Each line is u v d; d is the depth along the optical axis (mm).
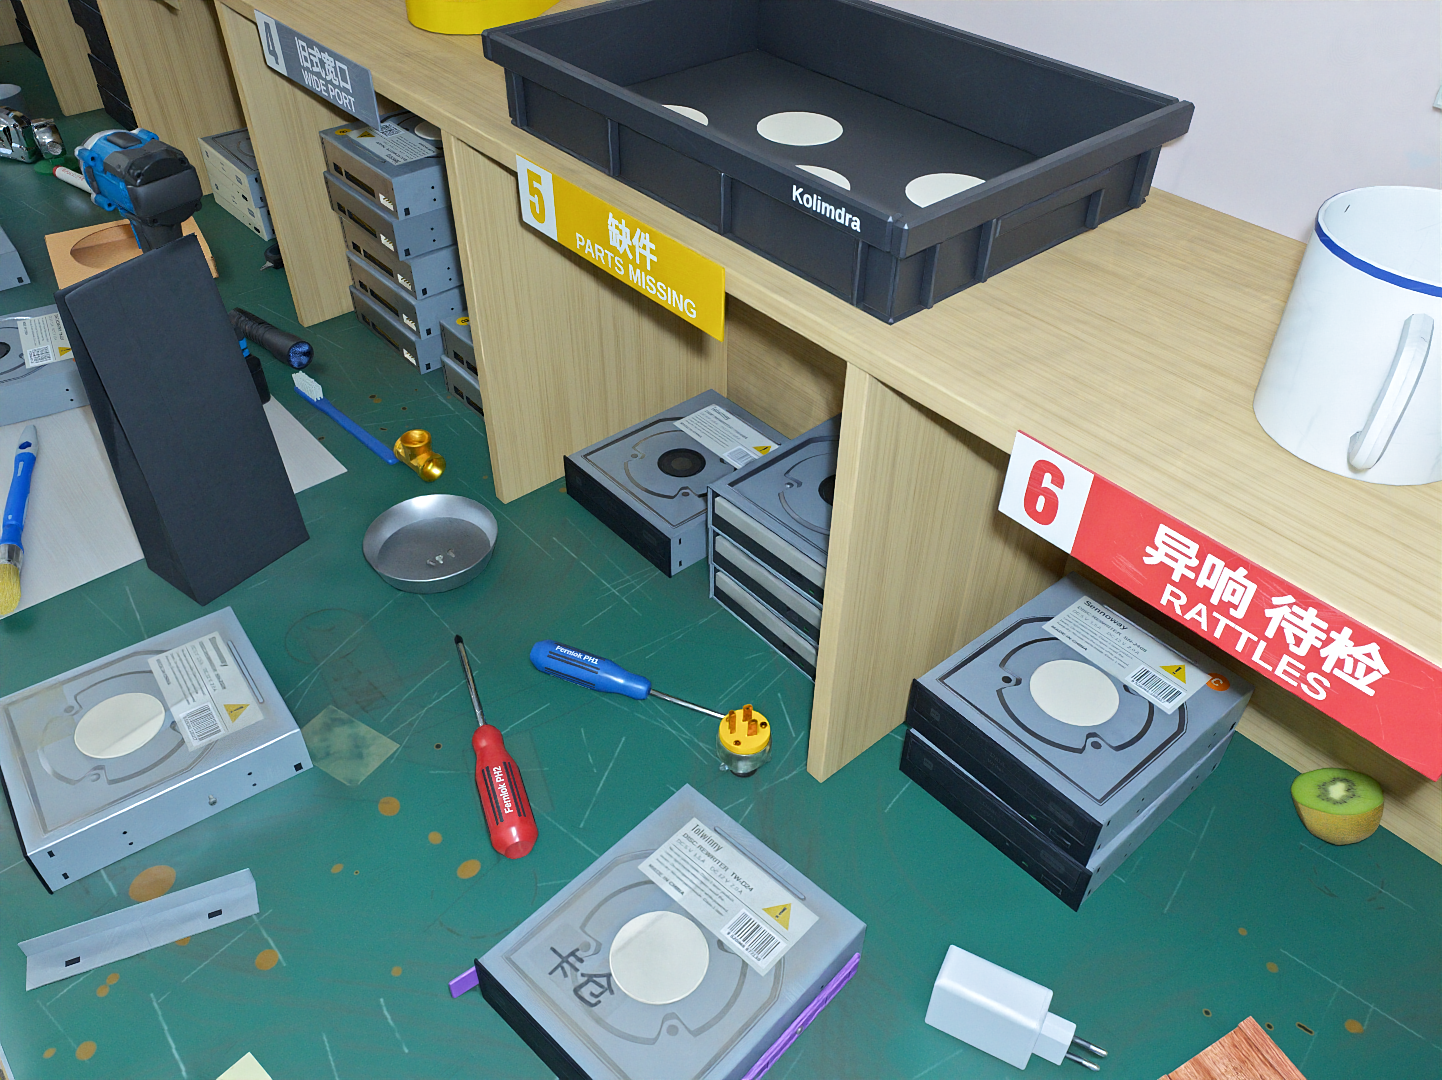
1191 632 803
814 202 547
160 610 893
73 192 1471
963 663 745
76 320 738
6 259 1260
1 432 1068
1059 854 687
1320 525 446
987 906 703
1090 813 657
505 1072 624
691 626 885
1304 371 462
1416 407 439
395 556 925
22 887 707
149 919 690
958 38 715
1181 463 476
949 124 746
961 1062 630
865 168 691
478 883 712
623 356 999
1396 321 423
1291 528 445
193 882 711
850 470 599
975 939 686
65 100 1655
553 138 717
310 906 699
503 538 962
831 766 769
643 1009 609
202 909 696
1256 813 757
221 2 995
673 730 806
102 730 748
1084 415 502
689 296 637
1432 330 414
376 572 928
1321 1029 646
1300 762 779
